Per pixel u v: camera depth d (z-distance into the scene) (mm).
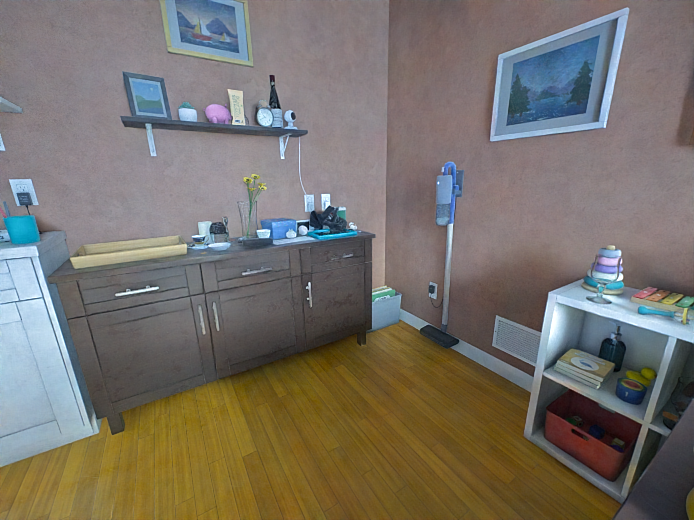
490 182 1654
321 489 1141
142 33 1437
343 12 1922
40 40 1272
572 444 1211
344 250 1821
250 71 1716
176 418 1494
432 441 1341
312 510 1069
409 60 2001
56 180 1392
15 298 1100
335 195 2185
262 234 1703
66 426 1271
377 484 1156
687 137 1025
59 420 1253
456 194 1840
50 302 1155
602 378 1111
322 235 1780
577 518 1031
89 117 1404
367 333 2288
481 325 1851
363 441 1347
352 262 1865
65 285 1159
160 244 1610
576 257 1361
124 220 1561
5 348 1121
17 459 1272
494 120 1559
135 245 1549
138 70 1459
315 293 1779
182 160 1637
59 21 1288
